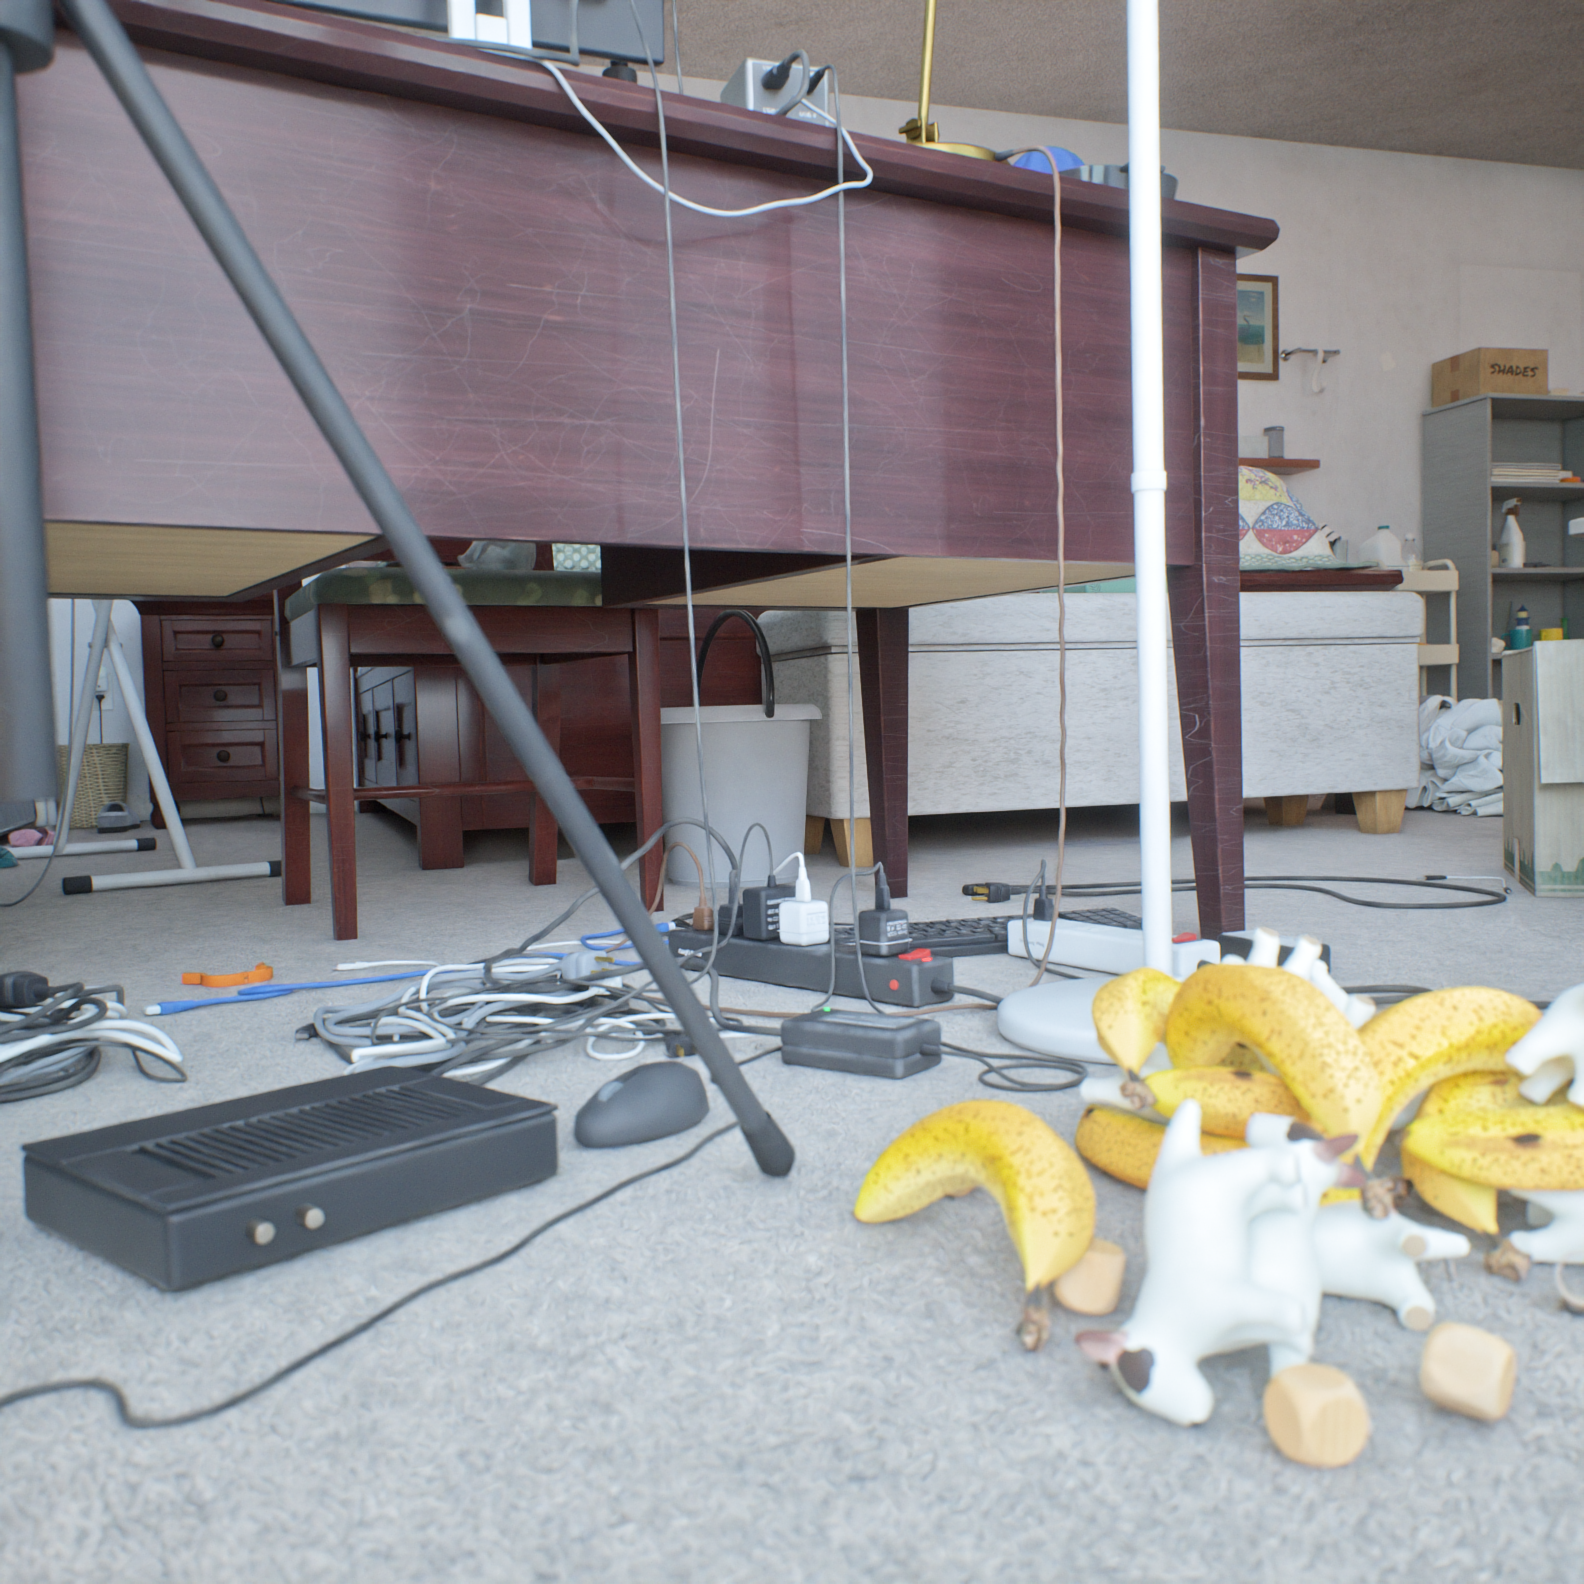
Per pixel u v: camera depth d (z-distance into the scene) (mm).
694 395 1268
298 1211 729
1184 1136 589
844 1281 688
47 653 564
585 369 1216
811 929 1430
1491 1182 667
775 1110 990
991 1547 467
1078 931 1493
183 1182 720
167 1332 657
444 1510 500
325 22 1065
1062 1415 552
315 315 1104
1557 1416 544
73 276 1022
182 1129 817
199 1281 697
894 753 2100
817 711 2375
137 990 1546
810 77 1336
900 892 2124
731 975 1496
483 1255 737
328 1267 728
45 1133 996
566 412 1208
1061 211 1434
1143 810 1179
